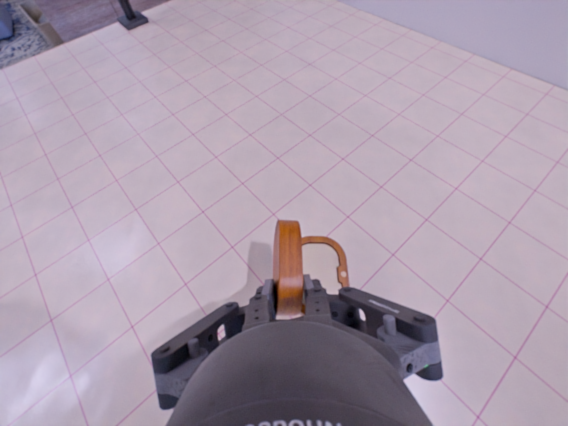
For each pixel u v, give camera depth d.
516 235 0.300
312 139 0.398
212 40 0.568
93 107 0.474
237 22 0.603
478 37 0.463
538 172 0.342
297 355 0.056
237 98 0.460
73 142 0.429
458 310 0.264
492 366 0.238
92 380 0.253
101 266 0.313
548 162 0.349
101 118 0.456
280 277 0.175
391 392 0.052
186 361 0.115
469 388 0.231
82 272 0.311
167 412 0.236
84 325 0.279
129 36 0.602
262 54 0.527
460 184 0.340
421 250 0.298
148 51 0.562
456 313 0.262
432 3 0.484
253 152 0.392
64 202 0.366
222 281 0.294
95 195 0.369
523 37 0.419
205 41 0.568
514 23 0.417
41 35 2.332
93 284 0.302
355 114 0.420
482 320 0.258
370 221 0.321
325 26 0.568
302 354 0.056
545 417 0.218
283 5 0.632
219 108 0.449
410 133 0.391
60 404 0.244
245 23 0.598
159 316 0.279
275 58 0.517
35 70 0.552
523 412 0.220
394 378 0.060
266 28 0.580
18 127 0.458
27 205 0.368
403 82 0.454
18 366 0.263
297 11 0.612
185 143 0.411
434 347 0.102
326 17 0.588
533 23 0.401
